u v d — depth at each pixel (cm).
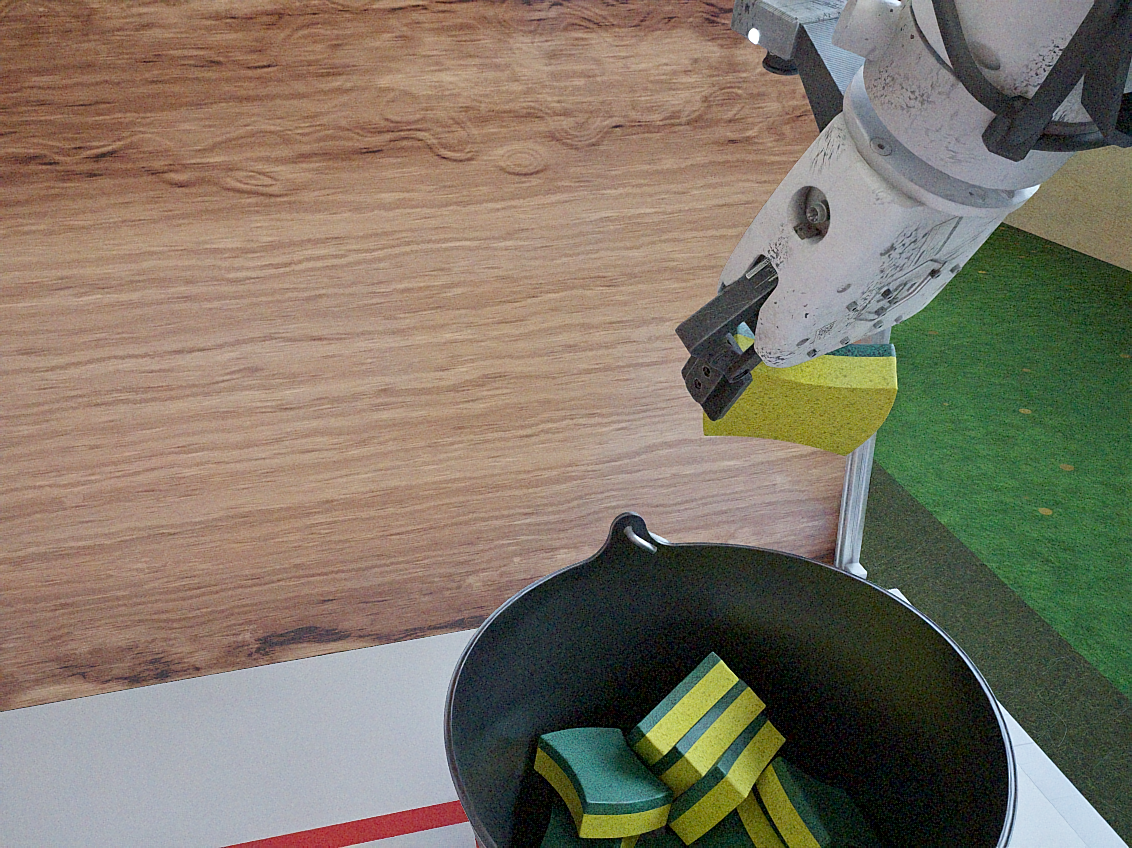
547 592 65.8
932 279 36.7
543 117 72.8
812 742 69.0
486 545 90.3
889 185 29.9
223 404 77.9
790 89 76.1
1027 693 192.0
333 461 82.5
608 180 76.3
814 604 66.4
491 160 73.5
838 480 96.2
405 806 74.9
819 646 66.7
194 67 66.0
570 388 84.4
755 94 75.7
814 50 33.7
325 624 90.4
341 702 85.8
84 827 74.5
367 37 67.5
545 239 77.4
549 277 79.0
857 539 97.9
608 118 74.0
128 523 81.0
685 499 93.0
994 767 50.9
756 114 76.5
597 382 84.7
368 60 68.2
